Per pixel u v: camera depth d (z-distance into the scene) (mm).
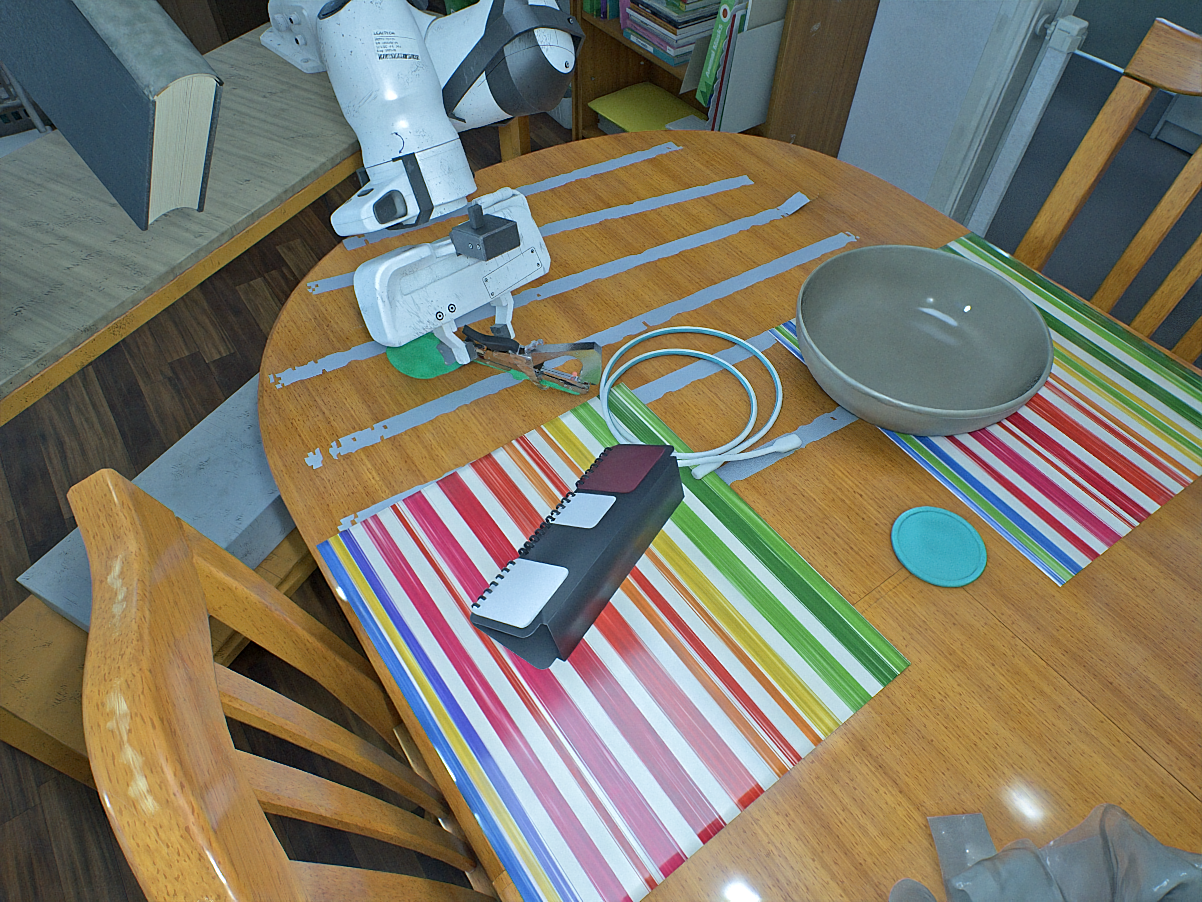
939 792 558
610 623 636
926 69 1689
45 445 1682
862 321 849
